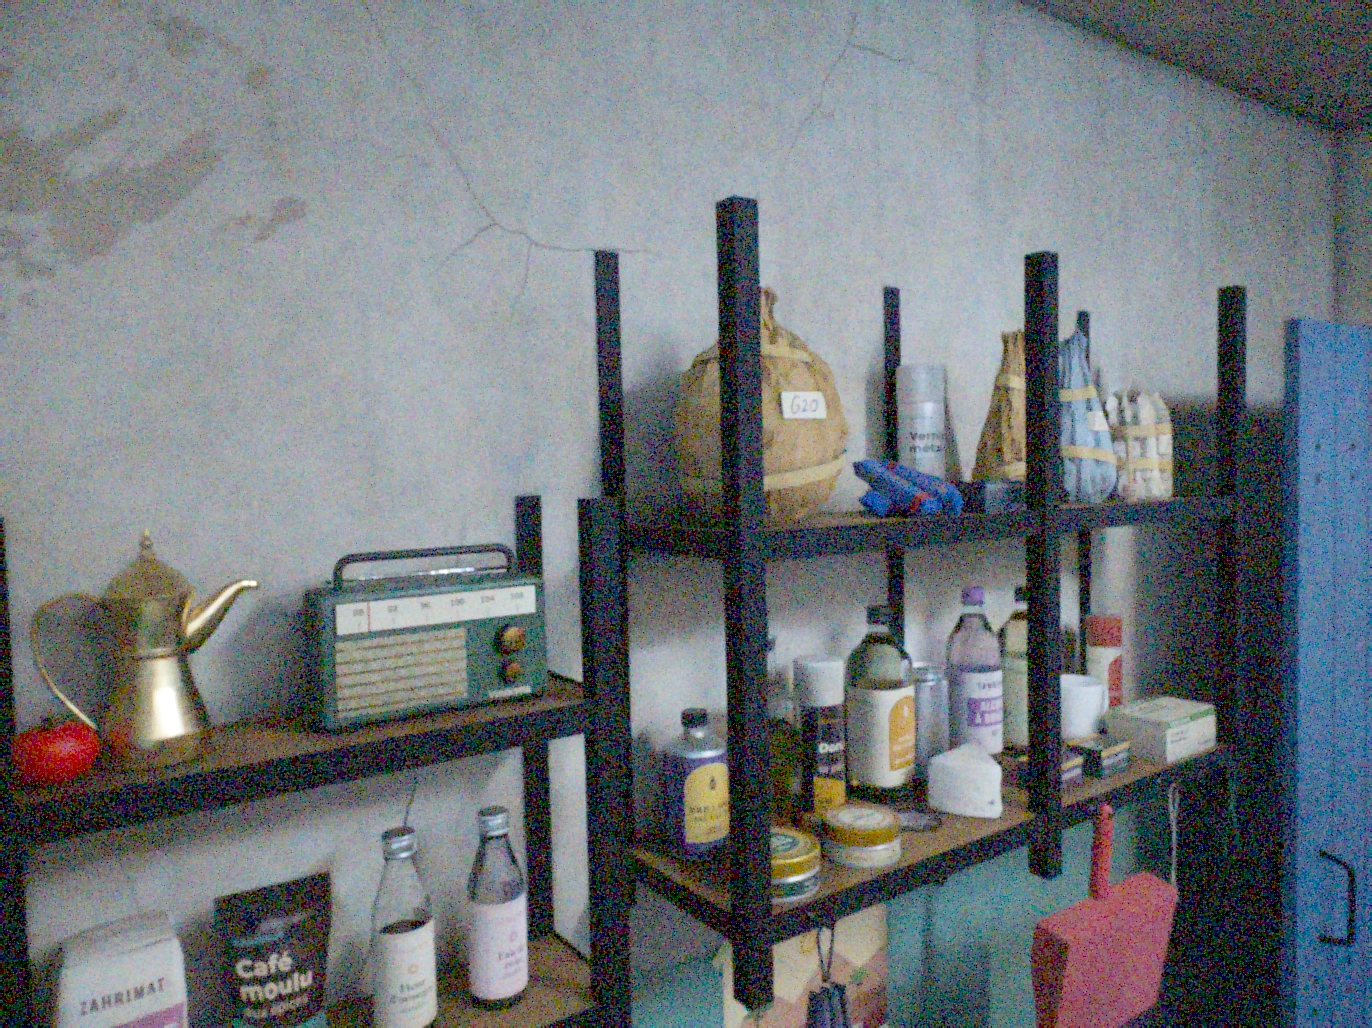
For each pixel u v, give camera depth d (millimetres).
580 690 981
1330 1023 1545
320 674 832
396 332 972
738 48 1212
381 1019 877
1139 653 1774
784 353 1013
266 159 899
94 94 820
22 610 799
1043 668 1180
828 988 947
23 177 793
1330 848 1530
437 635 884
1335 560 1515
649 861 1083
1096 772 1324
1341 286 2198
